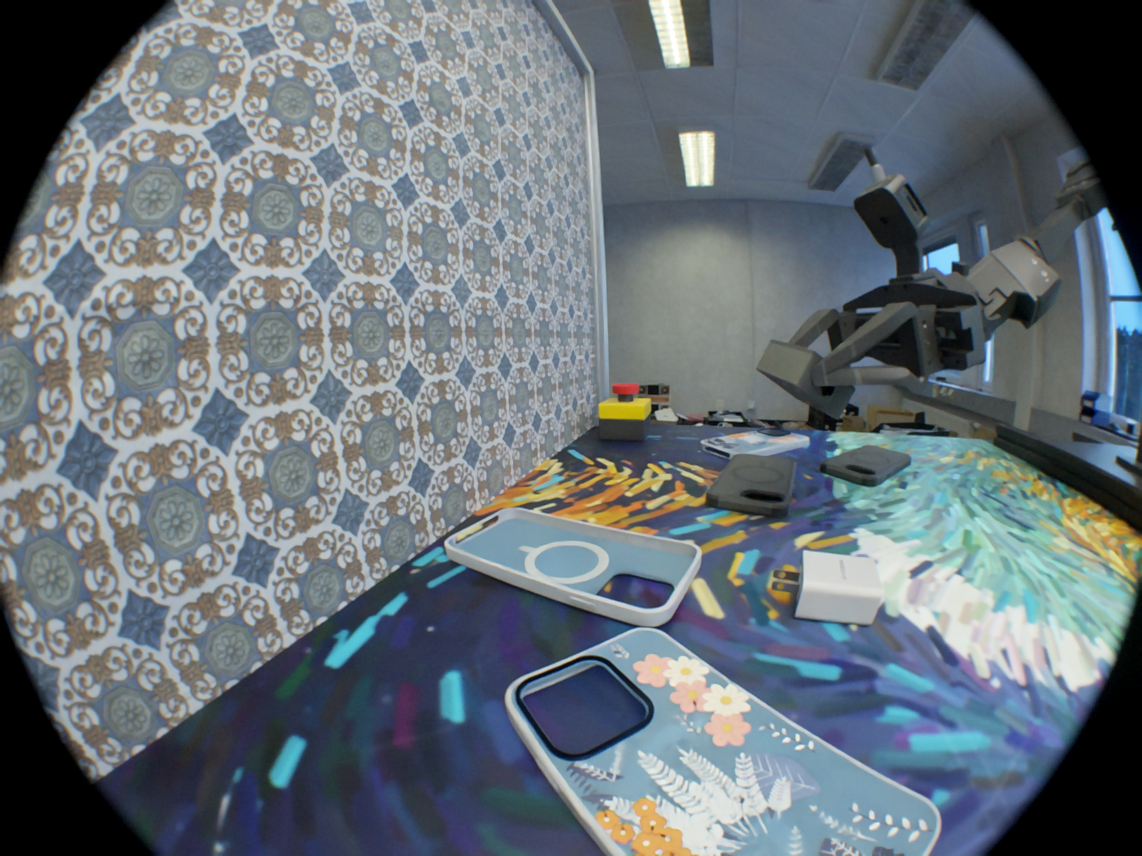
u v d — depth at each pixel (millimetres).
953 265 186
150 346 91
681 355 4340
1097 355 724
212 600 117
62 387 54
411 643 172
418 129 219
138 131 53
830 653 142
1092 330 718
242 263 127
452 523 305
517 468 414
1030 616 100
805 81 1408
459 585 226
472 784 97
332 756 98
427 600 209
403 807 83
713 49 1279
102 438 73
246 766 78
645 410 559
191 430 114
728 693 123
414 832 74
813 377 195
